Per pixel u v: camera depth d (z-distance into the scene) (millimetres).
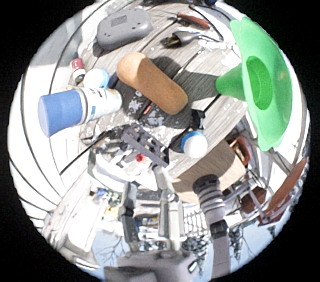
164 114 171
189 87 144
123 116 179
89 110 82
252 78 66
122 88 152
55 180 261
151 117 176
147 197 1718
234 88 79
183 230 758
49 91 92
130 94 157
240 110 147
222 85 107
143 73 97
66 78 125
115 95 136
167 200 60
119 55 118
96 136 207
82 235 752
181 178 523
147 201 1820
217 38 77
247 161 1000
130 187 98
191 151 160
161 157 164
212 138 185
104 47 91
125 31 69
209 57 108
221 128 172
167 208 55
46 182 167
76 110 64
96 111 97
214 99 156
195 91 146
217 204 322
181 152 207
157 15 59
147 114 174
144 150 134
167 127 183
